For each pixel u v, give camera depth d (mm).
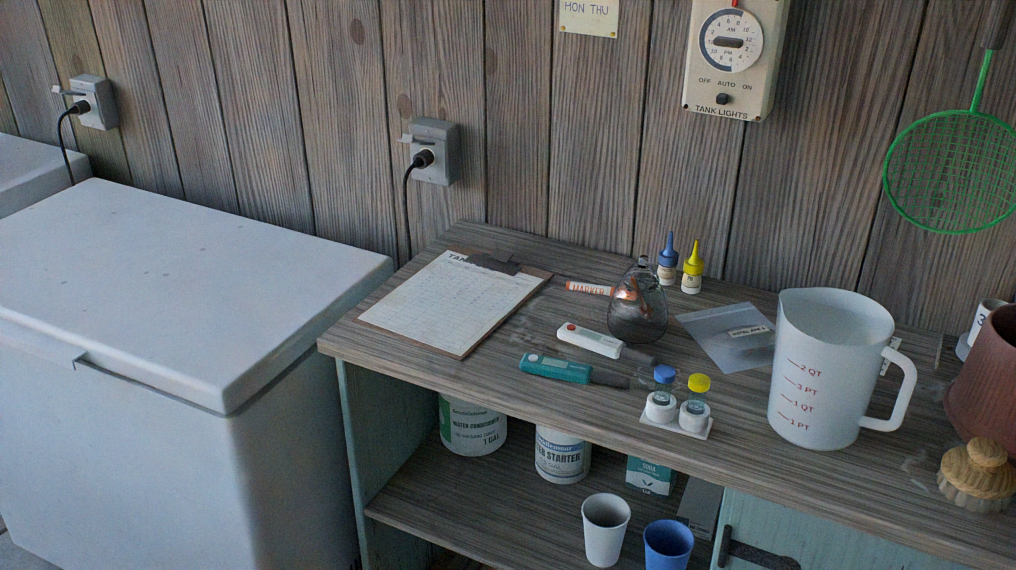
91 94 2176
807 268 1587
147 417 1634
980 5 1270
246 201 2183
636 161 1641
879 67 1372
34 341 1635
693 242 1667
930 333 1503
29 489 2034
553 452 1737
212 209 2053
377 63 1805
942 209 1430
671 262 1604
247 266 1830
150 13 2030
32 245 1905
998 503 1149
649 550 1503
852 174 1470
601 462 1837
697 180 1603
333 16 1799
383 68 1806
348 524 1968
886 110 1397
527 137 1725
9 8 2245
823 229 1538
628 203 1691
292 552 1787
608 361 1435
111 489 1842
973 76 1318
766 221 1580
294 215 2129
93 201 2086
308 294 1738
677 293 1611
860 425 1238
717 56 1398
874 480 1205
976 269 1450
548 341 1483
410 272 1674
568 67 1613
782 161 1514
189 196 2275
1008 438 1201
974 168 1378
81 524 1994
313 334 1668
